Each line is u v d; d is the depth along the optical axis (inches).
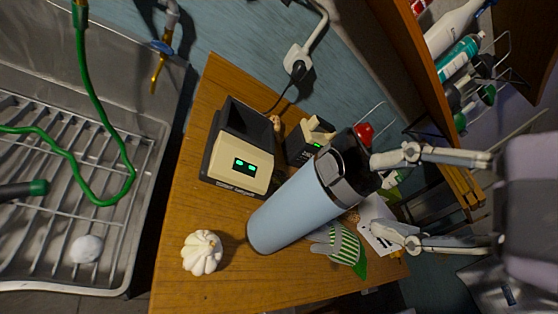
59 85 14.25
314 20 16.86
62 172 18.11
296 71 18.04
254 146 14.19
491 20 17.10
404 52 16.72
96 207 15.19
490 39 19.12
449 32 14.16
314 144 18.73
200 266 9.11
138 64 15.70
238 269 11.50
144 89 17.71
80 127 16.71
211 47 17.24
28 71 12.39
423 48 12.57
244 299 10.79
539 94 16.35
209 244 9.15
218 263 10.87
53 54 12.29
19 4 9.56
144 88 17.63
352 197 7.60
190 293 9.12
